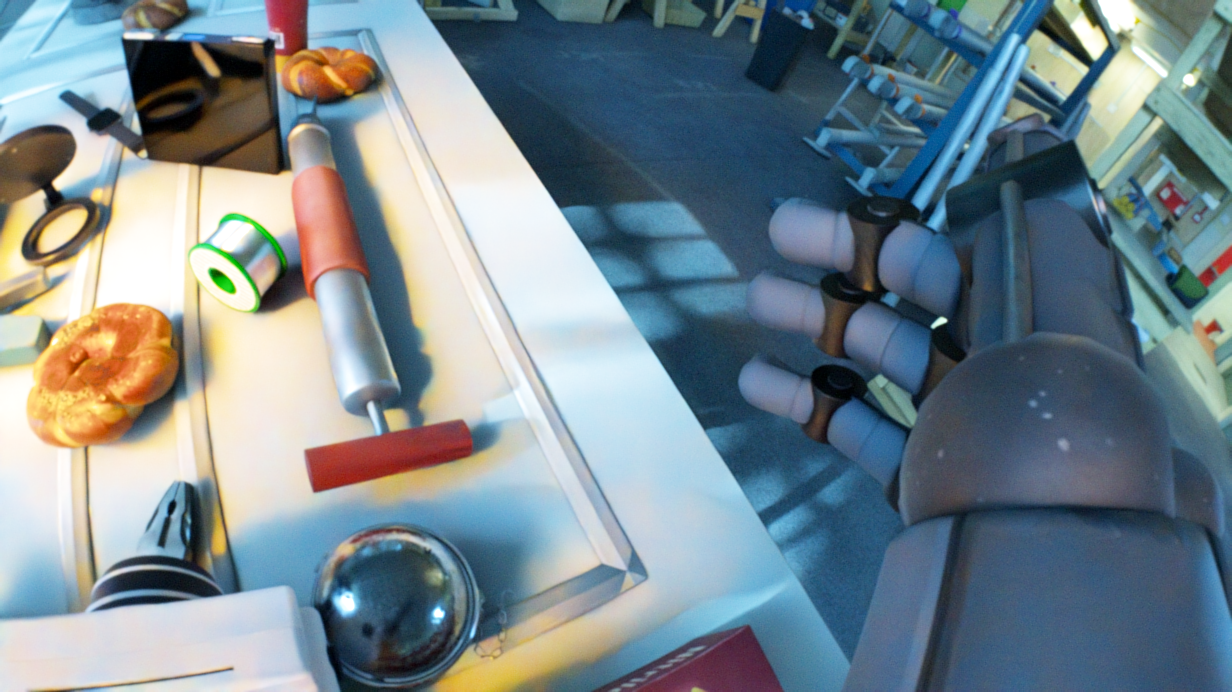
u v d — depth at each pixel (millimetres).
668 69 2761
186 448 255
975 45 1166
